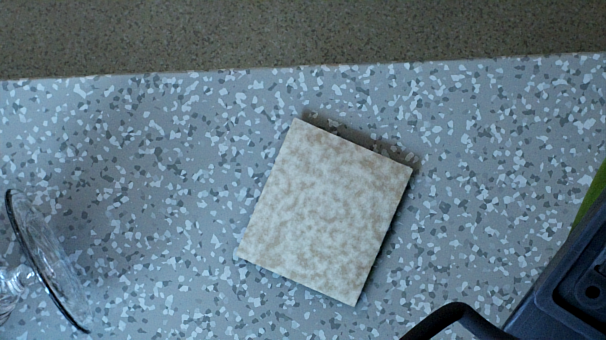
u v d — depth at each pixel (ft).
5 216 1.756
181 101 1.757
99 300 1.756
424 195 1.756
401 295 1.756
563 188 1.756
